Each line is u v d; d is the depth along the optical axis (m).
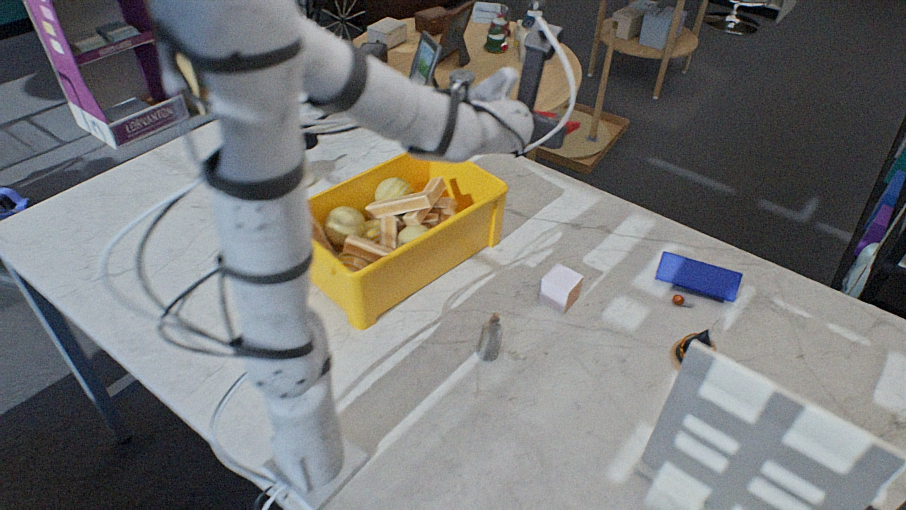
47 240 1.352
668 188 3.038
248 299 0.651
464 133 0.724
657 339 1.202
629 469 0.998
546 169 1.620
